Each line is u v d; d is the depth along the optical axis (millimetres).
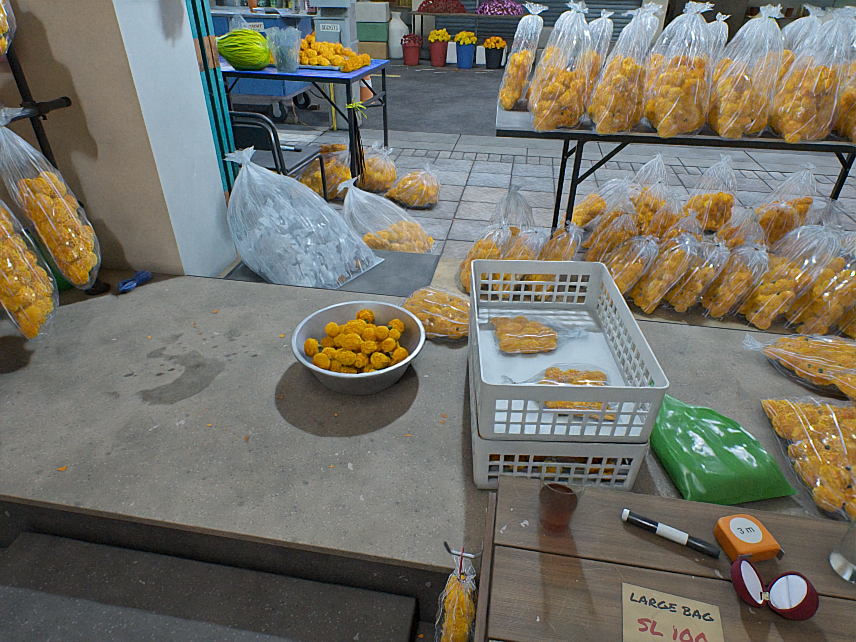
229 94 3751
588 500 835
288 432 1373
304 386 1525
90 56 1669
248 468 1272
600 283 1508
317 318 1636
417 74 7568
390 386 1531
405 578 1135
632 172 3998
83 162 1871
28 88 1590
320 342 1640
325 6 4257
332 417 1422
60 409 1429
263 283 2017
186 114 1967
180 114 1933
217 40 2966
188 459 1292
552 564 744
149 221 1956
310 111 5506
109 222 1987
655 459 1317
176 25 1862
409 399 1486
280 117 5065
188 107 1974
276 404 1460
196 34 2060
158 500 1192
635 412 1084
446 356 1655
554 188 3690
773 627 677
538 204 3416
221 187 2248
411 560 1081
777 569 743
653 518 809
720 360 1661
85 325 1763
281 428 1385
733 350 1707
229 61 3002
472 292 1409
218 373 1566
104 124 1782
